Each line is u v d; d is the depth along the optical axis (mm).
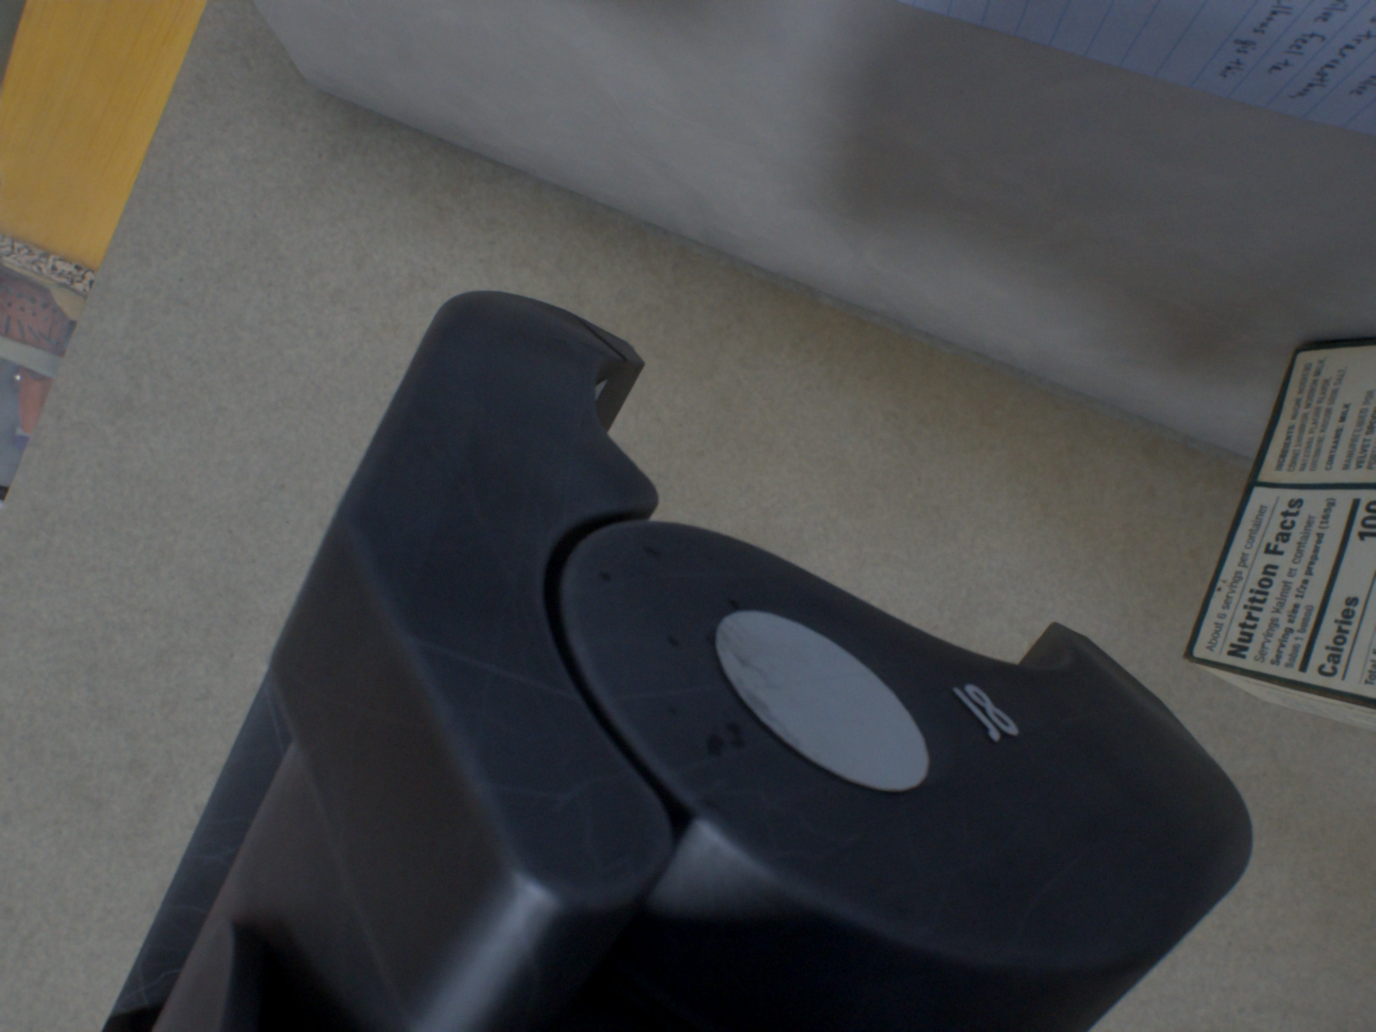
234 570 395
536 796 54
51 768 390
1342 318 262
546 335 117
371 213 402
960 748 83
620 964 64
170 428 396
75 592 393
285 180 401
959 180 266
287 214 401
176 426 396
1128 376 358
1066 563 406
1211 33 180
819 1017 62
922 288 350
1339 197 213
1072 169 241
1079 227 267
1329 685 241
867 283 366
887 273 349
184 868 98
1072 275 296
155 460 396
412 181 403
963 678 95
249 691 394
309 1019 62
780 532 403
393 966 56
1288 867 404
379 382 399
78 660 392
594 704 64
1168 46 187
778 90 257
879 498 404
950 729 85
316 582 67
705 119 288
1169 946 76
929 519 405
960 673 95
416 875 55
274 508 396
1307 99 188
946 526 405
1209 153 214
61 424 395
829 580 402
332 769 63
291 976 64
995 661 102
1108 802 88
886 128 255
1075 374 376
